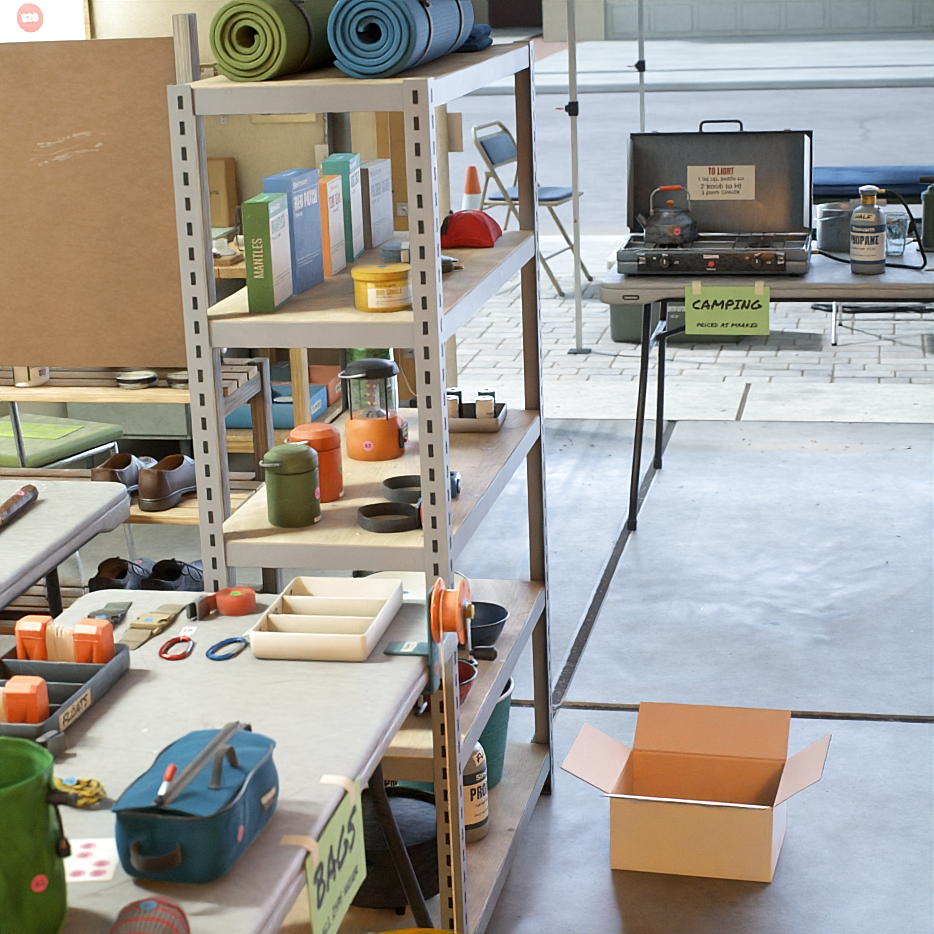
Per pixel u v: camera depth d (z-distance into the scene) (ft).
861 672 15.380
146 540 19.474
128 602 10.094
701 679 15.372
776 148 19.286
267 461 10.461
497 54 11.236
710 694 15.069
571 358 26.834
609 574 17.995
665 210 18.813
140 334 12.284
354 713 8.576
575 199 26.634
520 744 13.465
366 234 12.037
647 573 17.911
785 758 12.641
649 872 12.290
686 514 19.630
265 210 10.038
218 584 10.386
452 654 10.229
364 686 8.878
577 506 20.043
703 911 11.778
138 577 13.328
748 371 25.670
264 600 10.074
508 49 11.648
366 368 11.639
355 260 11.647
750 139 19.329
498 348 27.651
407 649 9.251
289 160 22.608
